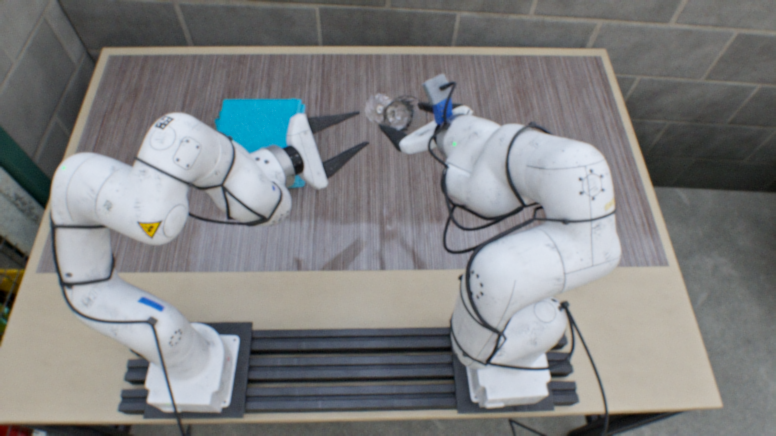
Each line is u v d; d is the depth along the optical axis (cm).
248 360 96.0
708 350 179.6
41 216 145.4
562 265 54.9
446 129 78.0
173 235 63.2
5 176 130.3
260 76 137.7
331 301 107.1
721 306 188.0
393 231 115.5
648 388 99.9
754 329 183.9
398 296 108.0
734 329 183.7
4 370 98.0
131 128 127.9
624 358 102.8
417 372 96.4
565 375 99.3
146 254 111.0
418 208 118.7
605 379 100.6
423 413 96.6
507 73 140.8
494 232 116.1
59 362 99.1
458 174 73.2
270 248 112.6
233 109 120.0
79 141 125.5
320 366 97.1
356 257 112.1
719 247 200.3
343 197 119.6
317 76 138.2
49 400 95.5
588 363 102.1
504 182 64.3
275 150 86.1
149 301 72.3
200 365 85.0
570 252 54.9
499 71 141.1
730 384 173.8
